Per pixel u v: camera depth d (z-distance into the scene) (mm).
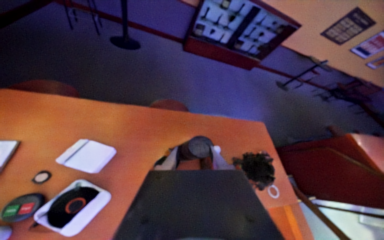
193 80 2611
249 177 523
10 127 444
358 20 2949
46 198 382
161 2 2506
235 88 3014
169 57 2772
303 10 2724
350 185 1373
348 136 1450
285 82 4397
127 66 2176
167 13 2685
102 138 527
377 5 2686
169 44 3082
